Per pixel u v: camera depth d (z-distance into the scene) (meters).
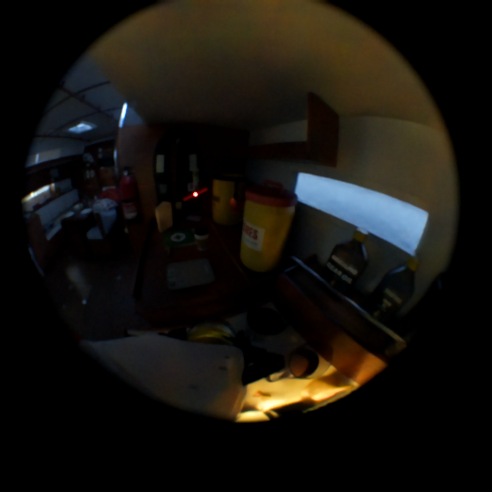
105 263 1.096
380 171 0.240
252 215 0.412
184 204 0.816
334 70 0.128
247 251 0.459
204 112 0.526
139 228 0.769
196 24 0.056
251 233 0.428
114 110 0.855
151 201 0.767
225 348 0.062
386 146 0.206
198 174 0.800
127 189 0.579
